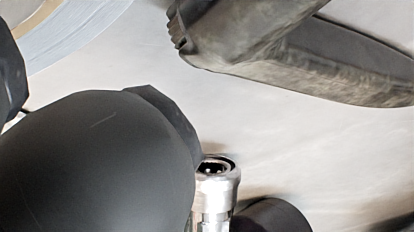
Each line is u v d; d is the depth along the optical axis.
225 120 0.297
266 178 0.359
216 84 0.271
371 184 0.399
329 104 0.305
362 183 0.394
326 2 0.191
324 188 0.388
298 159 0.347
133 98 0.052
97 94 0.051
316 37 0.233
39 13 0.138
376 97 0.257
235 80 0.271
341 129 0.329
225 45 0.200
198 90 0.272
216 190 0.300
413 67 0.268
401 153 0.369
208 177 0.299
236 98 0.283
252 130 0.310
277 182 0.366
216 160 0.316
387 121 0.332
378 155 0.365
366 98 0.256
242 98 0.284
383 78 0.251
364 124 0.329
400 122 0.336
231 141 0.315
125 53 0.241
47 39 0.146
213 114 0.291
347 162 0.364
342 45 0.241
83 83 0.251
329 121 0.319
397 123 0.336
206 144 0.312
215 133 0.305
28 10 0.139
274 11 0.190
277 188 0.373
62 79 0.246
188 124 0.055
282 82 0.232
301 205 0.403
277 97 0.290
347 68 0.238
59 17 0.141
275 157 0.339
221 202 0.304
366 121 0.327
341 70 0.237
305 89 0.240
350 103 0.256
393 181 0.403
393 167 0.384
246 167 0.342
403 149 0.365
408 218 0.470
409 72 0.264
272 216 0.358
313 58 0.228
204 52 0.203
